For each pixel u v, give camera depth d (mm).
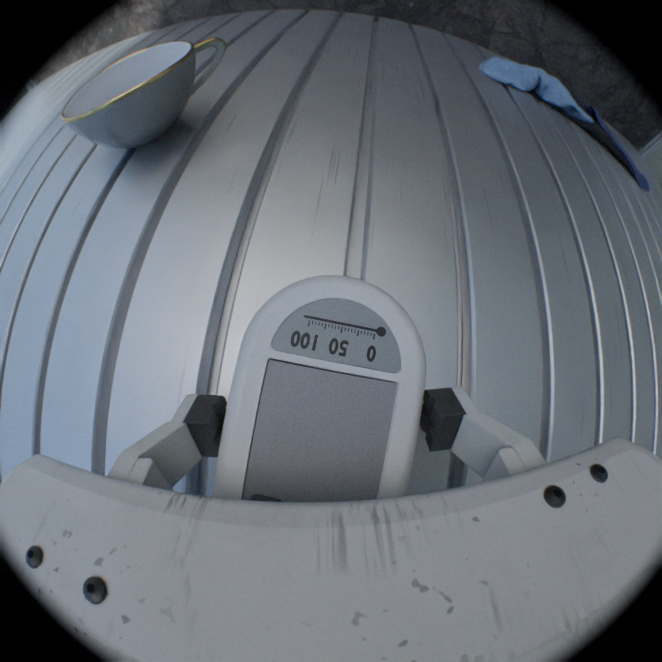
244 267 126
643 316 152
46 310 111
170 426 76
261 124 152
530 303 137
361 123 160
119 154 141
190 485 103
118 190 133
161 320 117
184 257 125
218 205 134
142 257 132
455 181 158
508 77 220
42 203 127
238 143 146
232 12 241
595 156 209
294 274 128
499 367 126
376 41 234
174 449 74
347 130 156
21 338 104
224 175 139
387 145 155
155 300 119
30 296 111
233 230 131
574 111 213
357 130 157
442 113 176
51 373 103
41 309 110
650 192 234
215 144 145
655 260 179
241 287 124
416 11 233
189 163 140
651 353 144
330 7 245
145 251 134
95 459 99
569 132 212
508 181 161
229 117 153
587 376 130
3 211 123
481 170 159
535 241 150
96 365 108
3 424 89
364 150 167
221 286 126
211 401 88
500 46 252
